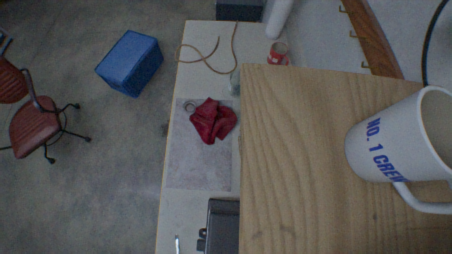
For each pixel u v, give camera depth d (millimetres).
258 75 226
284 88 219
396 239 156
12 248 1292
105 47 2067
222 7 1510
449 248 145
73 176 1545
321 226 165
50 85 1900
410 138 109
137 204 1468
